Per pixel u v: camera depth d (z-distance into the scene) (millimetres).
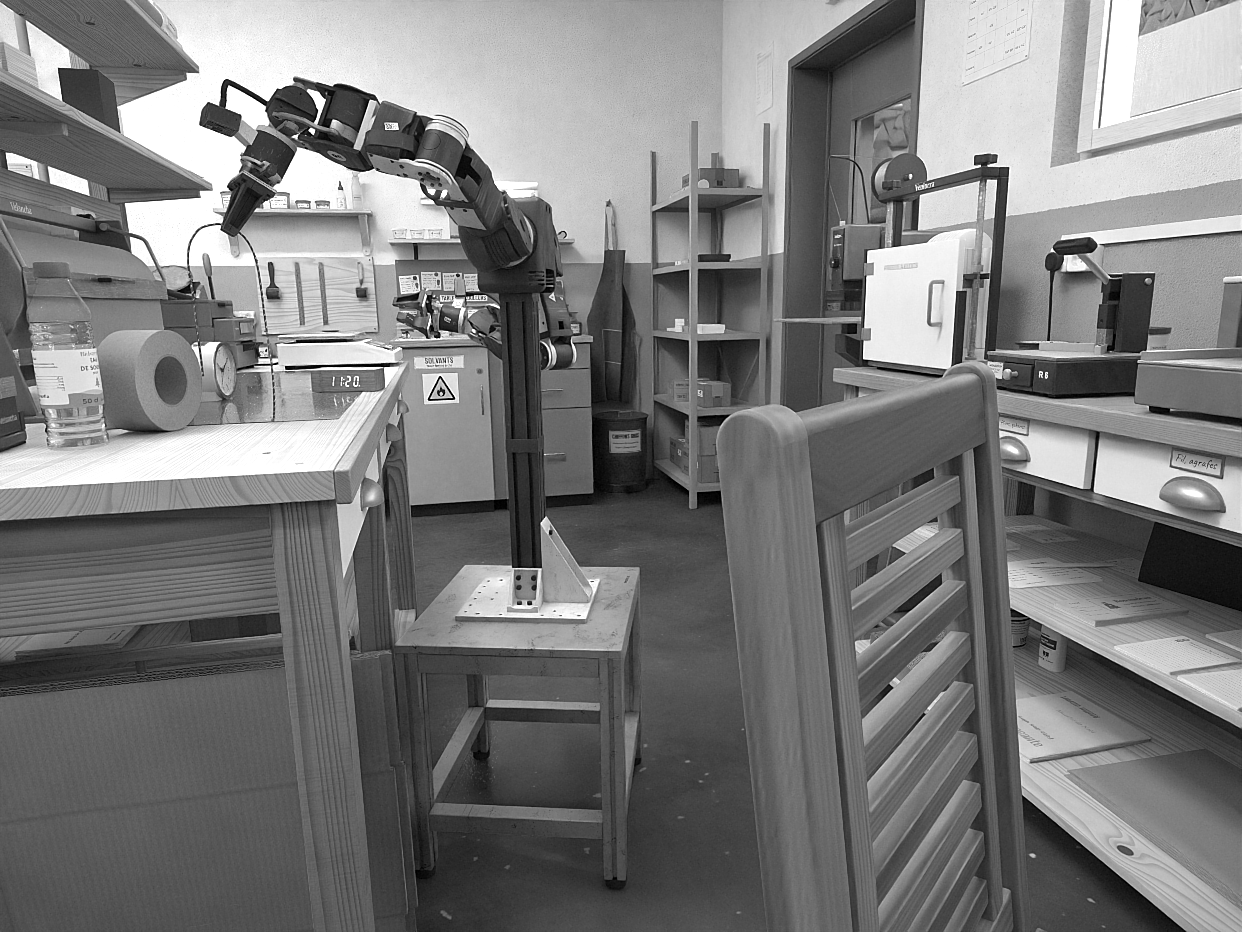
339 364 2134
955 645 642
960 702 644
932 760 593
